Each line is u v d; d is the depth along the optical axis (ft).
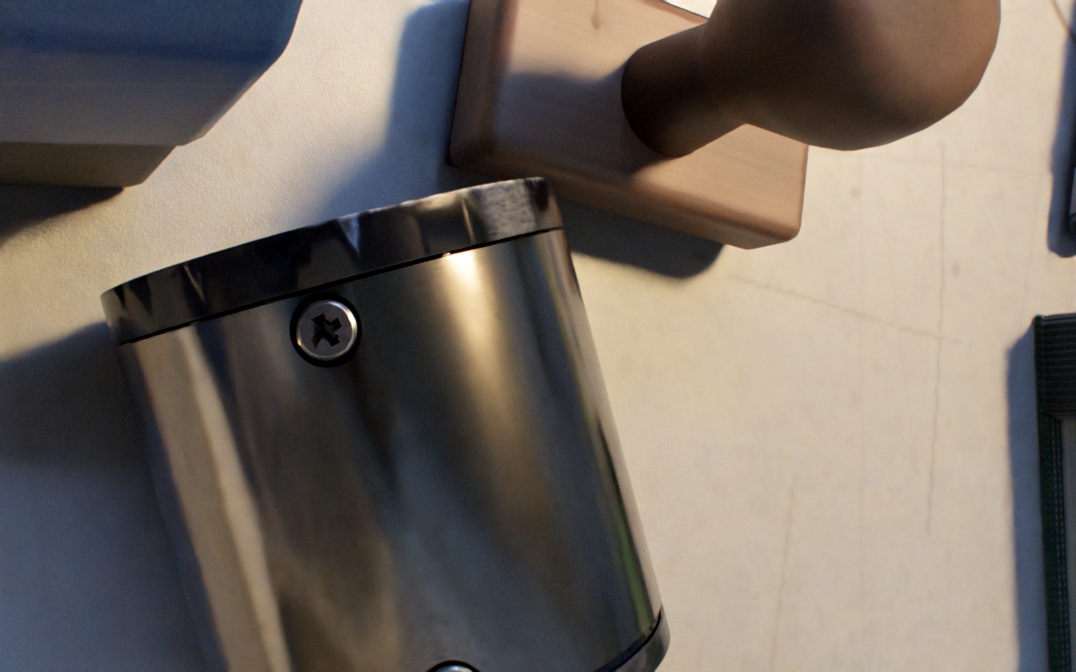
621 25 0.577
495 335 0.396
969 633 0.747
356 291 0.378
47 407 0.497
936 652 0.732
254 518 0.389
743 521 0.668
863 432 0.716
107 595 0.503
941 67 0.434
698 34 0.529
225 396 0.385
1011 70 0.804
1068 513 0.783
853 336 0.718
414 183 0.586
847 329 0.716
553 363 0.414
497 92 0.543
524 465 0.398
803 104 0.449
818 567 0.692
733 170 0.604
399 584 0.382
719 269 0.673
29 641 0.488
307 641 0.388
